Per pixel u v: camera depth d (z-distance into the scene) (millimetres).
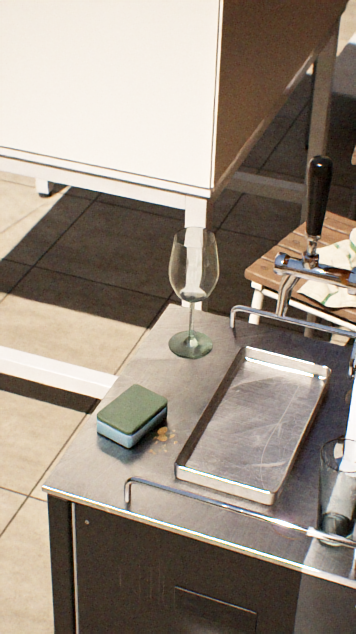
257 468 1574
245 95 2324
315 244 1441
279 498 1531
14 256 3534
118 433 1600
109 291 3388
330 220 2469
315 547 1460
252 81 2352
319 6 2800
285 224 3736
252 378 1738
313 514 1508
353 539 1473
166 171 2263
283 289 1490
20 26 2204
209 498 1464
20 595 2429
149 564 1547
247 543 1462
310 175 1380
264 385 1725
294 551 1453
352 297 2190
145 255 3558
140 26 2111
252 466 1577
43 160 2365
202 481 1537
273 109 2611
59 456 2790
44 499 2667
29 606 2405
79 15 2145
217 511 1508
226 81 2169
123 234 3658
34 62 2237
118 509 1508
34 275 3449
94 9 2126
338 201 3872
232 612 1532
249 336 1833
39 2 2160
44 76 2246
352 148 4202
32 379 2742
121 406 1631
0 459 2776
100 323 3253
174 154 2235
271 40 2425
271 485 1547
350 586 1421
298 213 3798
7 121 2337
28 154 2371
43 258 3529
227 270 3499
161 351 1794
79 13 2142
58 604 1677
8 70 2269
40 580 2465
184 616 1579
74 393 2991
